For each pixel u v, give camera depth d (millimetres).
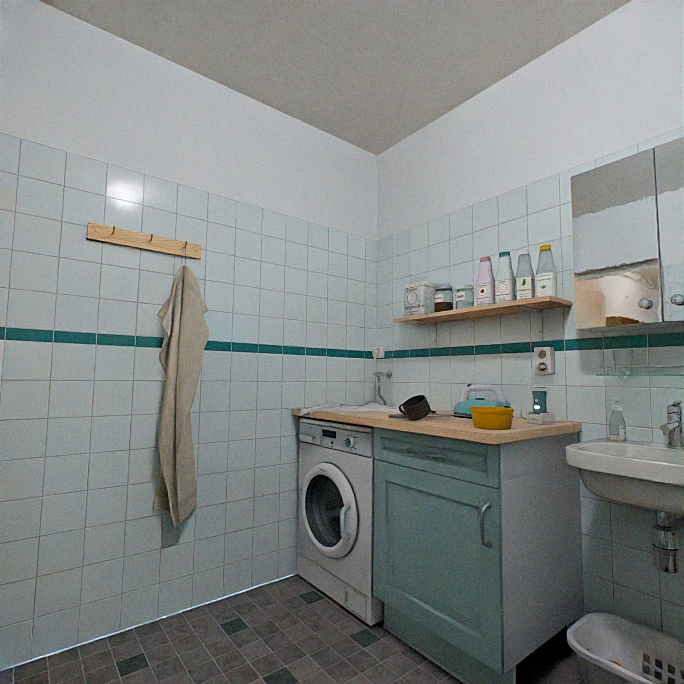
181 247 1974
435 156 2434
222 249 2121
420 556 1578
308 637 1716
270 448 2222
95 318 1755
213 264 2087
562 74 1871
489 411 1425
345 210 2648
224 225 2137
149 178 1923
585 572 1673
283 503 2250
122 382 1803
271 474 2216
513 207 2019
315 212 2501
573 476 1672
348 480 1959
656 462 1150
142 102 1925
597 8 1705
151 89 1953
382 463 1768
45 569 1601
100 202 1792
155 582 1837
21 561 1559
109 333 1785
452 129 2347
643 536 1527
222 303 2104
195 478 1926
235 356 2130
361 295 2686
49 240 1672
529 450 1475
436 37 1859
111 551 1741
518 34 1838
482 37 1856
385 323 2680
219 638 1703
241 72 2087
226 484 2063
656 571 1490
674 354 1488
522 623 1382
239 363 2142
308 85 2174
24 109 1648
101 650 1620
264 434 2205
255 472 2160
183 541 1920
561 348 1799
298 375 2357
